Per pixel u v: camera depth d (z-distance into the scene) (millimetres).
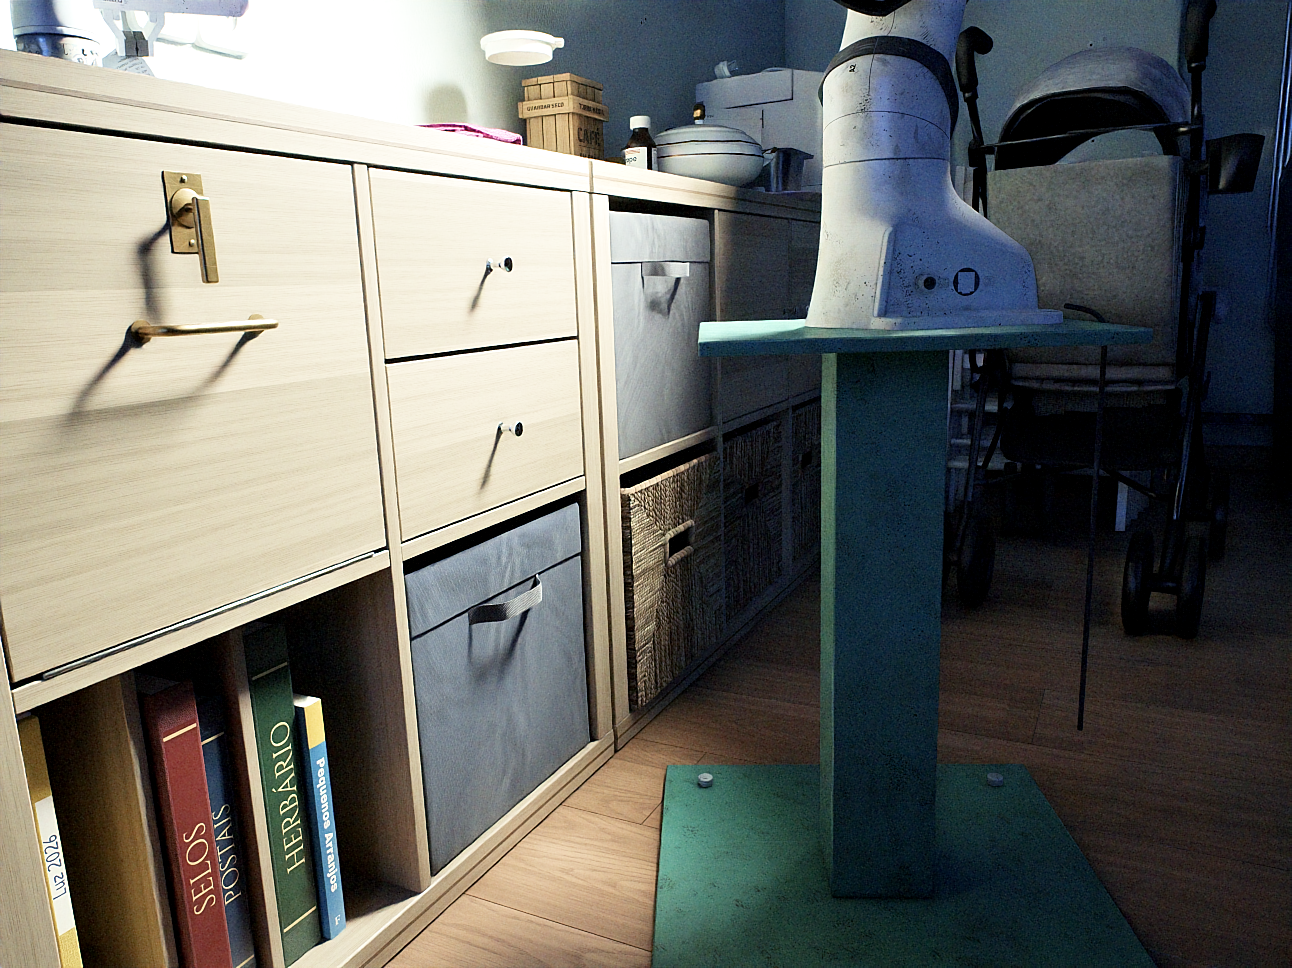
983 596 1833
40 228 585
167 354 667
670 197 1341
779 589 1875
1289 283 2539
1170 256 1601
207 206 667
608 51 1981
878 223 818
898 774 936
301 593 789
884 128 810
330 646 940
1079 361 1832
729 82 2210
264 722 812
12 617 586
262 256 733
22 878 600
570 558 1181
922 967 867
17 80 566
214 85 1162
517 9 1694
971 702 1424
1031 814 1104
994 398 2551
